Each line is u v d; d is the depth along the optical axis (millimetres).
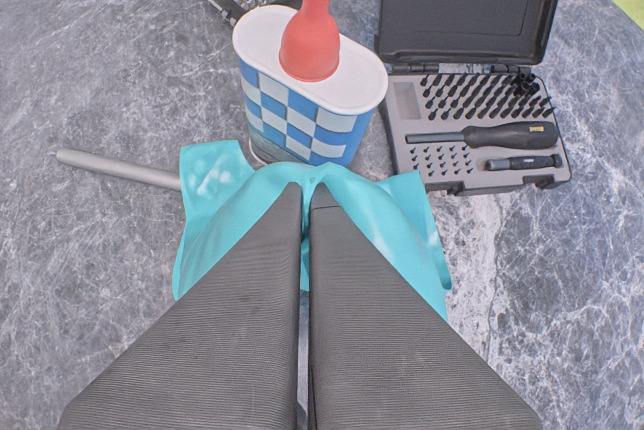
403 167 378
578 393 363
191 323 62
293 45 216
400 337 61
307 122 267
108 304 352
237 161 375
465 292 381
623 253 405
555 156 392
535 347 372
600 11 500
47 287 350
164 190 382
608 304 389
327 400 51
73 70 407
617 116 452
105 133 392
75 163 368
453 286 381
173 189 375
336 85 239
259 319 63
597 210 415
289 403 53
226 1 402
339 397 51
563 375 366
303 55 219
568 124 440
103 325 347
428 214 376
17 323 338
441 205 400
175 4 437
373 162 406
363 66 244
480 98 389
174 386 51
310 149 303
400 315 65
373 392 52
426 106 395
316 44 211
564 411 357
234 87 415
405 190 347
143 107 402
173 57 419
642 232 414
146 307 354
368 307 66
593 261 399
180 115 402
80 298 350
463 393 51
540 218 406
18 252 355
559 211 410
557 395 361
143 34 424
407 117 413
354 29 445
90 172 381
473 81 400
